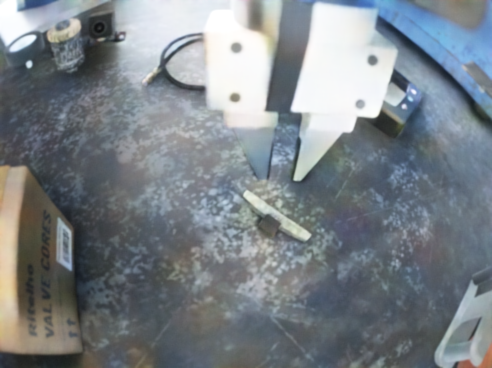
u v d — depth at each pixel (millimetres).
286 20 86
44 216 139
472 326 196
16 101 249
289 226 225
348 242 236
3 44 305
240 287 200
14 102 247
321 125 149
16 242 101
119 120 260
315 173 268
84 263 184
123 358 154
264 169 179
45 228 138
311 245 228
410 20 465
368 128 321
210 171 248
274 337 184
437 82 455
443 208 280
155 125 264
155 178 234
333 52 110
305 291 206
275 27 93
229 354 172
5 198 108
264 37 106
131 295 181
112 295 177
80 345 146
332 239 235
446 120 384
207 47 108
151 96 284
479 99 413
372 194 269
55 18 332
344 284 214
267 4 88
